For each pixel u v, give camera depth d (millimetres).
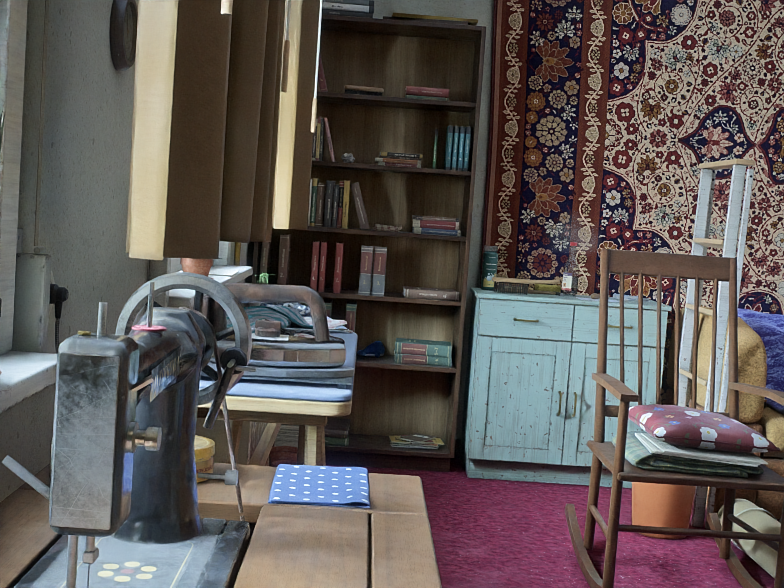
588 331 4535
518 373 4550
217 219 1612
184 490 1077
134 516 1060
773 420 4109
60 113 1741
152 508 1059
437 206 4877
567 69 4844
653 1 4833
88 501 789
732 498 3560
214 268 3692
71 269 1870
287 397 1497
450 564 3462
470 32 4600
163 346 959
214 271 3477
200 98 1578
